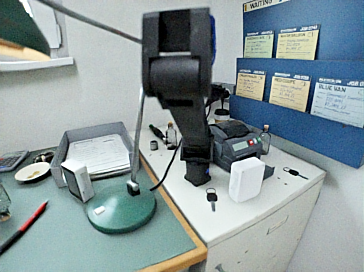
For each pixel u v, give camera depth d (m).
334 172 0.508
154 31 0.217
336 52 0.439
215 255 0.352
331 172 0.517
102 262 0.273
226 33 0.839
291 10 0.521
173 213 0.394
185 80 0.223
